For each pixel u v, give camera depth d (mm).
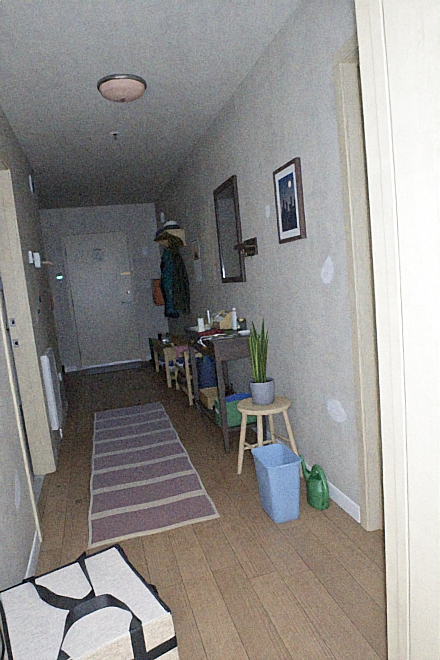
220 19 2054
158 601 1158
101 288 6758
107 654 1025
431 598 735
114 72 2481
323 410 2313
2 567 1482
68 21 1936
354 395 2000
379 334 857
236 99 2911
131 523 2272
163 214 6141
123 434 3666
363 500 2012
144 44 2212
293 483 2131
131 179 5149
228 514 2285
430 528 718
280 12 2038
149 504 2458
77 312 6694
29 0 1752
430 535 720
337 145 1858
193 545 2042
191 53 2356
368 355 1903
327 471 2358
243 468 2817
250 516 2245
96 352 6836
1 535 1535
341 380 2095
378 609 1537
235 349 3013
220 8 1964
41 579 1285
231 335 3063
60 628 1083
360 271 1849
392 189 747
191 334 3673
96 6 1851
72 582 1261
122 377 5967
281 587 1706
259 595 1674
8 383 2018
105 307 6804
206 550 1994
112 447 3388
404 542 842
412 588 782
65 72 2412
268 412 2470
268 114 2469
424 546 738
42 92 2626
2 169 2720
